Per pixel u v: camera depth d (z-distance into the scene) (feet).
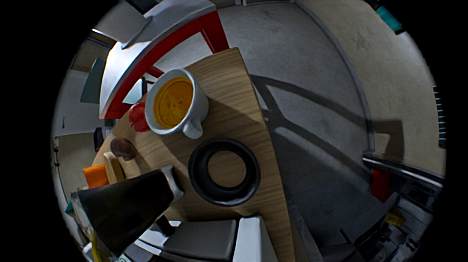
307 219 3.087
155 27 0.255
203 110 0.339
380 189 2.060
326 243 3.271
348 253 1.701
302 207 3.028
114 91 0.350
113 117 0.521
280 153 2.850
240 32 2.394
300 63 2.477
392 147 1.530
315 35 2.213
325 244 3.282
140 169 0.474
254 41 2.440
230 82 0.395
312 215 3.058
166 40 0.345
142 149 0.456
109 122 2.716
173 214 0.497
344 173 2.819
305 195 2.969
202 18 0.314
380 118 1.834
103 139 1.899
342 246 2.049
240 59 0.378
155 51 0.369
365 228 3.137
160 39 0.306
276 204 0.450
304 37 2.283
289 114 2.710
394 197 2.791
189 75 0.243
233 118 0.413
